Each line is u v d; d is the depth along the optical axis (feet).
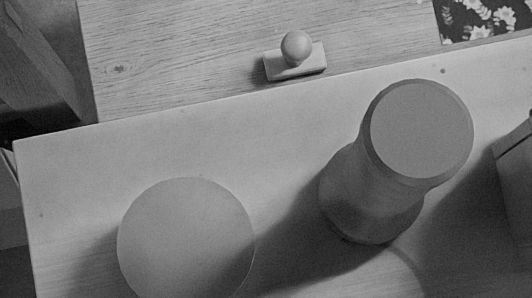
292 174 1.832
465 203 1.822
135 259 1.659
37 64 4.657
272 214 1.818
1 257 5.625
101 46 3.279
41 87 4.961
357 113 1.856
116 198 1.823
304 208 1.820
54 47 5.869
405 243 1.808
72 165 1.835
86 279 1.794
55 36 5.882
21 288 5.591
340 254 1.803
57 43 5.874
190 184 1.684
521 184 1.688
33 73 4.710
